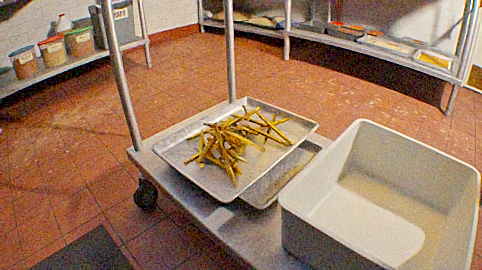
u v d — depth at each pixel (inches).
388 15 67.59
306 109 47.83
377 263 10.10
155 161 24.24
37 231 25.11
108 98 55.35
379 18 70.18
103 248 24.06
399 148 18.84
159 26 92.97
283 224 14.68
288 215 13.75
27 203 28.74
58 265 21.57
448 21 54.69
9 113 53.21
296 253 15.25
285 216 14.04
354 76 61.76
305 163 23.17
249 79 60.25
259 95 53.07
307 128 25.93
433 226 15.97
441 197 17.06
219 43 88.94
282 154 21.49
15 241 23.34
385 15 68.29
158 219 27.99
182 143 24.59
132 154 25.20
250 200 19.83
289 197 14.88
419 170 18.02
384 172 20.54
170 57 77.87
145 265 23.01
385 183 20.37
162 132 28.36
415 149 17.81
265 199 19.86
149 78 63.83
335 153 18.26
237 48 82.64
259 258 15.76
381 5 67.68
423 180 17.97
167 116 47.20
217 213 19.04
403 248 14.95
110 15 18.16
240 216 18.75
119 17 58.64
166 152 23.50
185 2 96.31
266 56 74.75
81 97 57.09
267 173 22.30
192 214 19.05
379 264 10.03
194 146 24.15
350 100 50.71
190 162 20.82
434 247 14.47
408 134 40.08
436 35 59.23
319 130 41.94
